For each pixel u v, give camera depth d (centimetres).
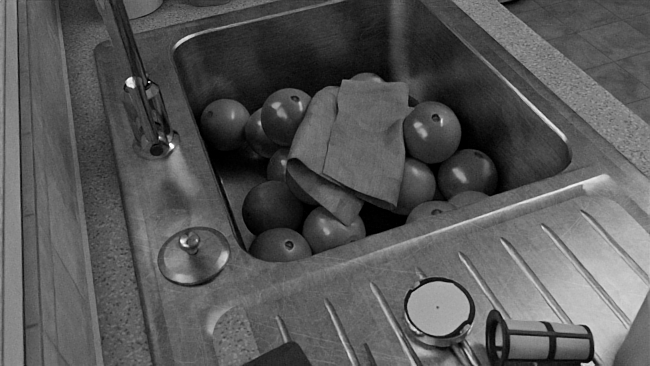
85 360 46.5
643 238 57.3
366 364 49.6
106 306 54.5
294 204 77.2
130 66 61.1
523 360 46.8
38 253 42.1
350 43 96.7
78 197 63.9
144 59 82.5
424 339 49.7
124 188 64.6
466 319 50.1
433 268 56.1
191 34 86.6
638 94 216.7
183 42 86.0
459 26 84.3
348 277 55.9
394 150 77.9
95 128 72.8
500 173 80.9
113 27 57.9
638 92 217.5
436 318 50.3
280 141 81.3
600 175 62.5
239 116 89.8
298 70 96.3
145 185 65.0
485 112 80.8
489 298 53.3
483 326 51.5
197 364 49.7
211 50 89.0
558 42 242.8
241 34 89.2
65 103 74.7
